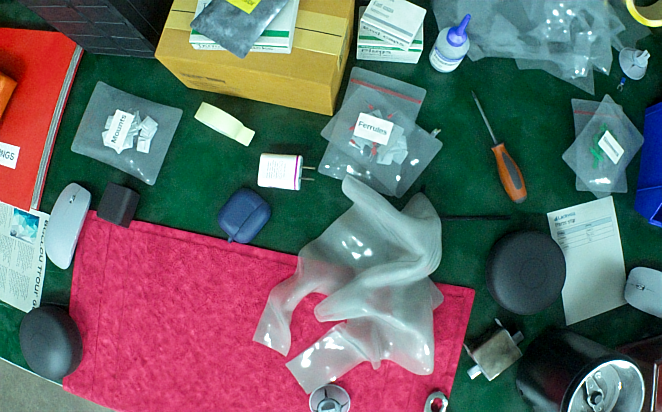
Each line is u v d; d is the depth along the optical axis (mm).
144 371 543
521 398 547
